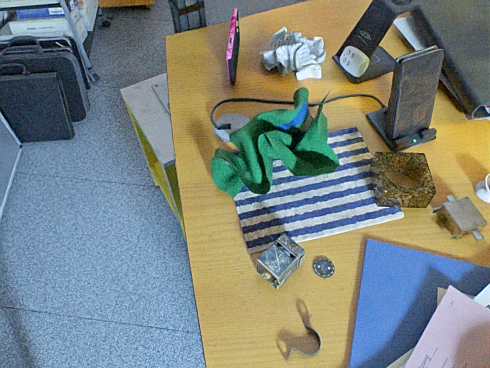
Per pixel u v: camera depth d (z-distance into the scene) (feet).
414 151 2.618
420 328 2.000
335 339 2.003
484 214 2.355
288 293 2.133
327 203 2.409
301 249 2.118
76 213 5.318
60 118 5.803
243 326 2.049
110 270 4.869
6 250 5.059
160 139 3.909
